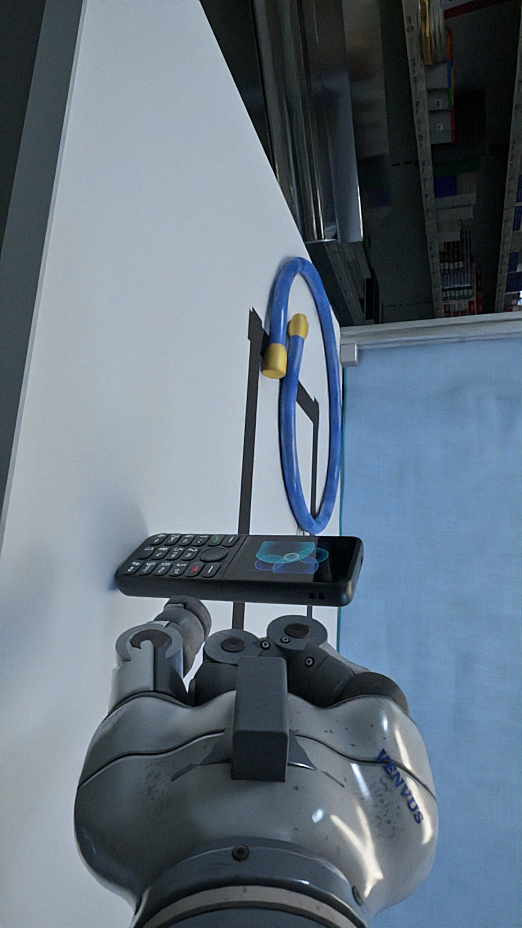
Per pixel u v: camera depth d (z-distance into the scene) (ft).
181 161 1.431
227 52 3.208
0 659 0.834
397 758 0.583
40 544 0.919
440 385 3.199
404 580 3.016
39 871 0.897
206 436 1.529
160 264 1.315
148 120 1.280
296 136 3.358
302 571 1.015
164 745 0.585
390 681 0.672
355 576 1.008
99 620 1.062
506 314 3.030
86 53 1.069
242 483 1.768
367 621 2.995
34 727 0.895
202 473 1.499
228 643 0.727
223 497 1.626
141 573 1.078
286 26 3.145
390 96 7.457
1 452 0.878
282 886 0.443
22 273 0.953
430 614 2.919
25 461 0.892
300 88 3.191
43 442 0.932
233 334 1.731
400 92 7.392
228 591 1.024
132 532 1.175
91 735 1.030
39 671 0.909
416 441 3.141
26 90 1.109
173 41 1.406
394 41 6.737
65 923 0.951
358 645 2.964
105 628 1.078
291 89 3.264
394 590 3.012
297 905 0.430
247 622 1.779
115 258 1.142
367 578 3.075
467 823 2.643
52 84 1.041
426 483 3.089
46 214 0.969
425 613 2.928
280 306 2.020
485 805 2.654
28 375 0.904
